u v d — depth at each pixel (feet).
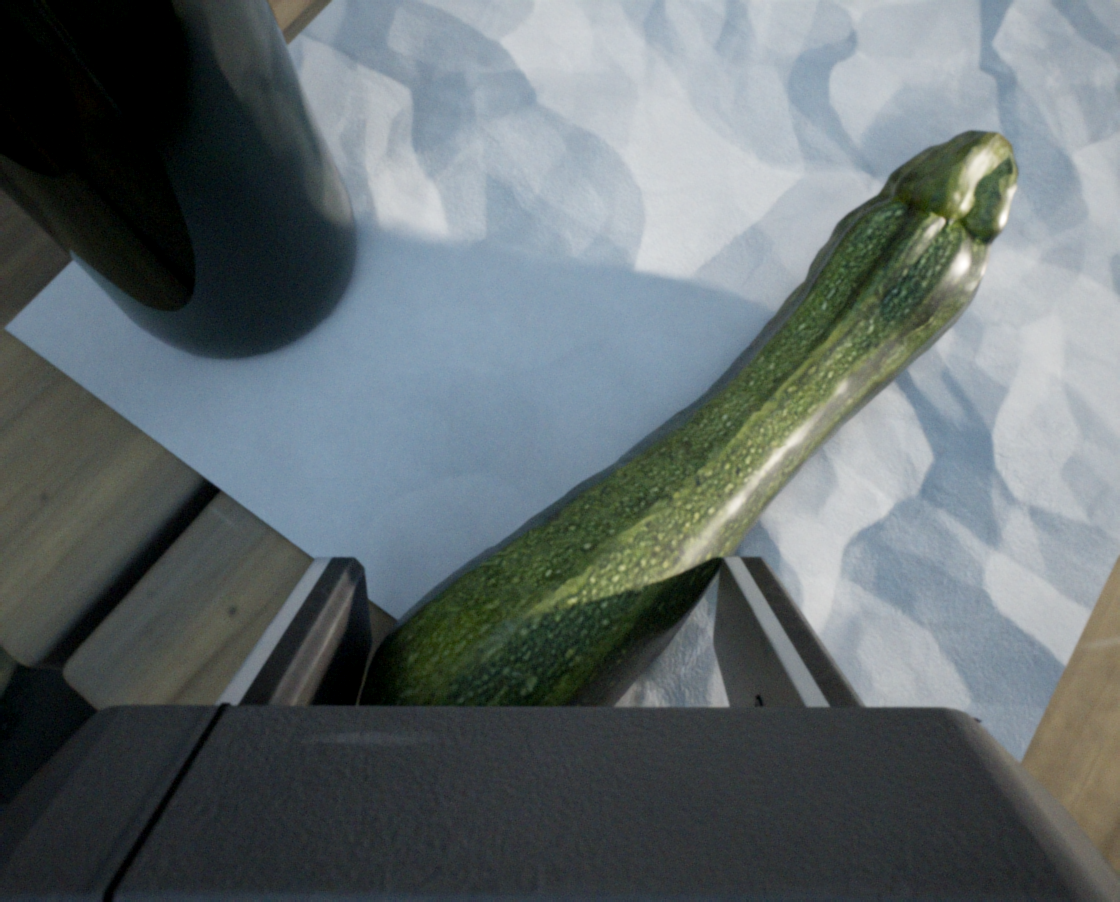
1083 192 0.649
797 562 0.555
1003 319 0.613
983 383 0.596
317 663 0.373
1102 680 0.528
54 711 2.801
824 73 0.694
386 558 0.561
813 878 0.205
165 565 0.565
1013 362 0.601
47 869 0.210
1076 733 0.517
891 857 0.211
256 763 0.244
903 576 0.550
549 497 0.574
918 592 0.546
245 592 0.558
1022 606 0.542
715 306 0.622
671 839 0.217
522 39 0.714
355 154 0.676
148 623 0.552
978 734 0.255
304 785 0.235
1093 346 0.604
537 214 0.652
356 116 0.689
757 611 0.402
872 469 0.576
